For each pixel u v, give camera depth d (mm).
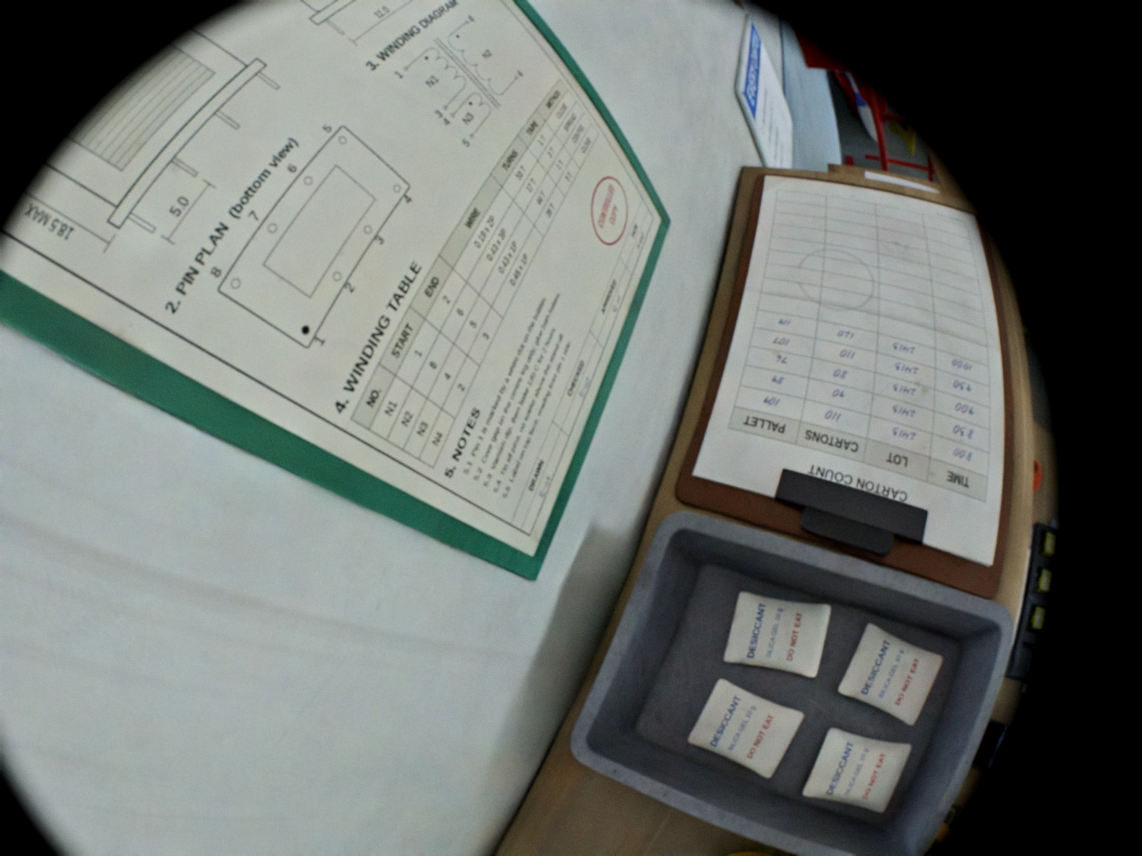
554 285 204
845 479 249
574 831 272
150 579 113
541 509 233
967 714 136
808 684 229
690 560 273
